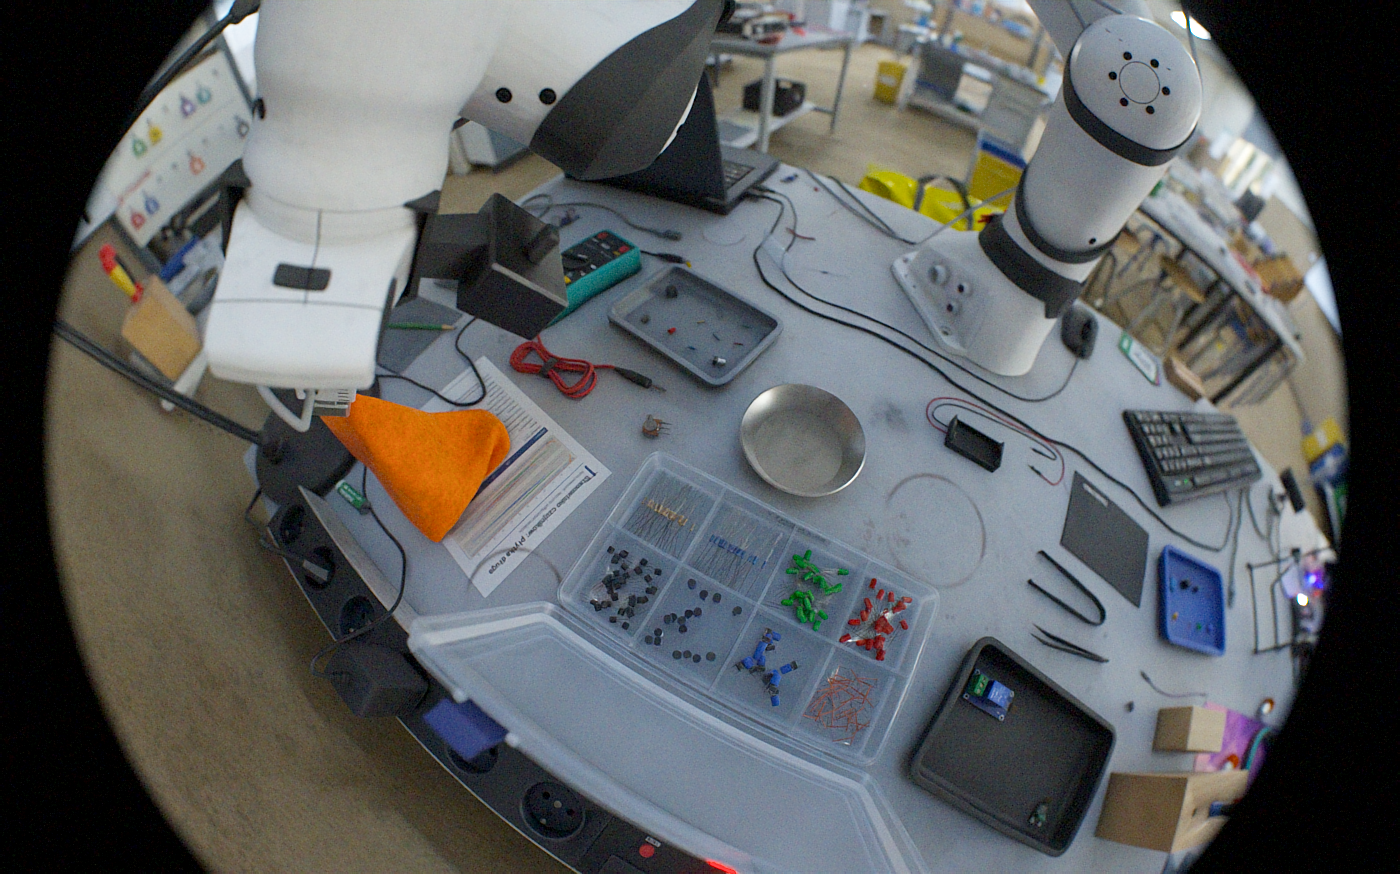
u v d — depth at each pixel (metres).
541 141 0.161
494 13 0.078
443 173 0.130
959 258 0.388
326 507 0.307
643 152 0.174
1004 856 0.176
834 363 0.408
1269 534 0.269
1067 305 0.317
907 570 0.305
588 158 0.166
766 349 0.416
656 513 0.325
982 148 1.784
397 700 0.183
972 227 1.432
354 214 0.102
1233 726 0.164
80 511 0.088
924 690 0.257
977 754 0.225
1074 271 0.284
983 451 0.357
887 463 0.353
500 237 0.167
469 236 0.161
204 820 0.058
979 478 0.345
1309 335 1.269
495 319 0.181
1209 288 1.267
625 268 0.454
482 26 0.079
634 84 0.137
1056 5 0.150
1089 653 0.249
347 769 0.185
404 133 0.094
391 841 0.153
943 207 1.447
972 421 0.376
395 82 0.074
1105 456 0.355
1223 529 0.295
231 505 0.334
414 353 0.417
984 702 0.242
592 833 0.178
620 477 0.346
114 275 0.174
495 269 0.157
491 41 0.089
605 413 0.377
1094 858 0.150
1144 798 0.141
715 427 0.370
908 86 2.747
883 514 0.329
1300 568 0.229
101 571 0.089
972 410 0.381
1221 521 0.301
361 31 0.055
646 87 0.139
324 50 0.053
